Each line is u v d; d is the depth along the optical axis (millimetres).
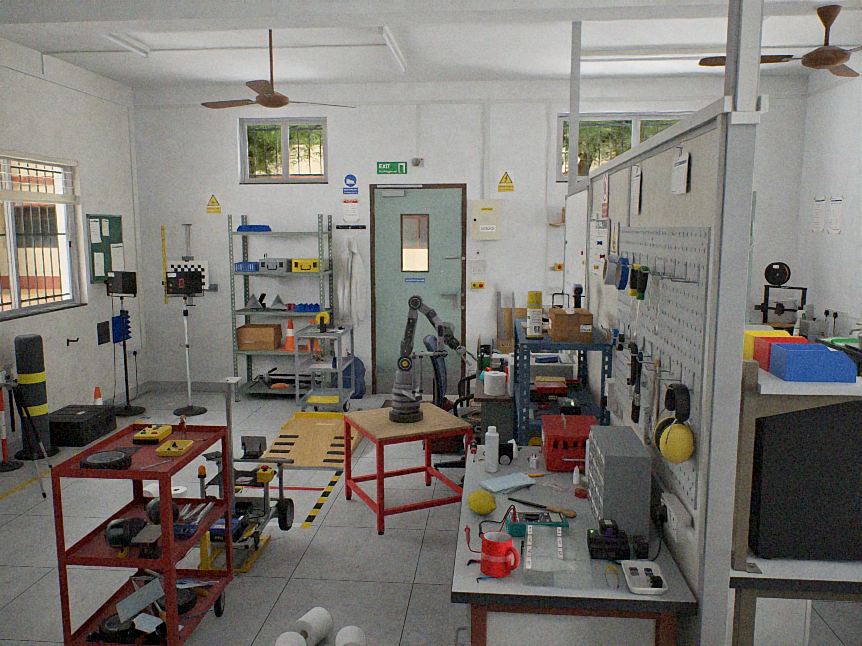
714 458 1632
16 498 4393
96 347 6344
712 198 1651
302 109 6799
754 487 1784
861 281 5415
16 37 5095
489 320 6913
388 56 5672
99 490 4525
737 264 1570
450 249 6856
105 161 6458
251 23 3706
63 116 5820
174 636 2494
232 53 5570
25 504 4298
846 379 1650
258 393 7158
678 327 1867
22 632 2941
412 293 6946
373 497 4404
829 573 1701
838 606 3137
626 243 2606
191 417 6258
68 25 3740
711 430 1627
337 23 3707
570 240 4528
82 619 3038
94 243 6276
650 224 2297
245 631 2947
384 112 6735
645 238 2282
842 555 1742
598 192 3439
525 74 6347
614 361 2941
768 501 1740
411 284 6935
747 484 1684
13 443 5236
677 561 1923
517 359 3760
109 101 6514
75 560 2492
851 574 1697
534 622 1822
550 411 3196
